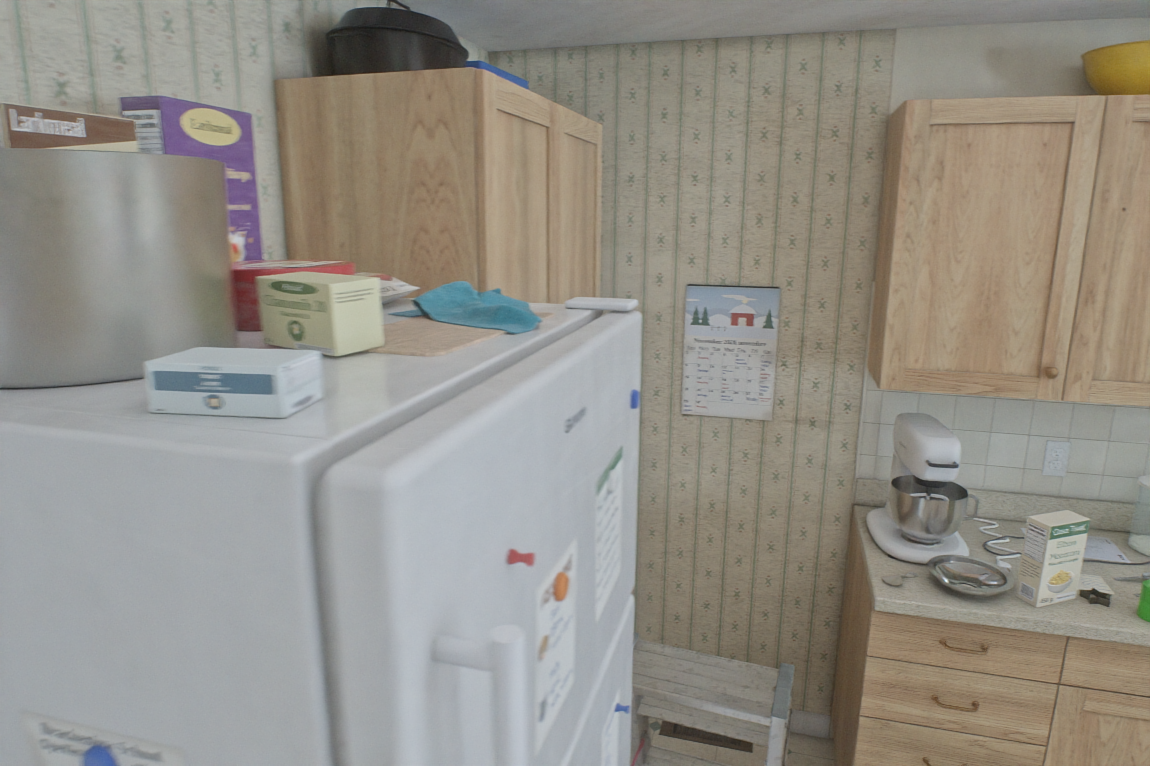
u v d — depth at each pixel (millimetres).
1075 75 1967
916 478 1988
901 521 1990
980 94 2041
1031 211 1800
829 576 2464
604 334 903
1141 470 2123
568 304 1090
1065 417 2152
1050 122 1748
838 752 2285
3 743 571
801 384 2355
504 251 1482
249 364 502
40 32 971
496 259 1422
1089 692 1730
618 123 2343
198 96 1247
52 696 539
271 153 1436
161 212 617
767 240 2291
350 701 454
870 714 1899
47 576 511
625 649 1169
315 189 1449
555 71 2365
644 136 2329
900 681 1857
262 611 459
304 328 730
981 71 2029
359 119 1391
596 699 979
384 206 1415
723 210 2309
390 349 745
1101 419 2125
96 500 480
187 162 636
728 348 2391
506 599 606
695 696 1664
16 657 542
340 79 1384
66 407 534
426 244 1406
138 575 484
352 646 444
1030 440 2193
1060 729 1767
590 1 1832
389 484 416
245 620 465
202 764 507
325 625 462
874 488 2341
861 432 2329
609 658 1053
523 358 798
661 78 2277
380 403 549
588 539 873
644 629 2707
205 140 1034
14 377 582
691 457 2513
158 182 611
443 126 1346
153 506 466
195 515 458
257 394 504
